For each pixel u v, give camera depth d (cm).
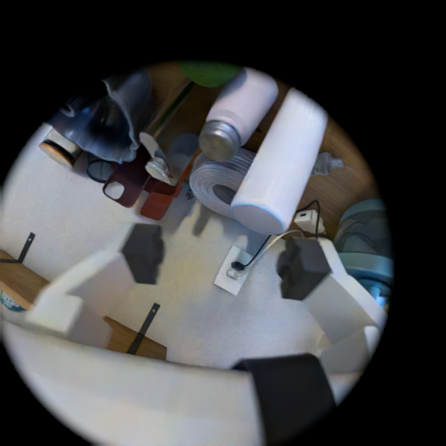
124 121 31.2
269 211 11.9
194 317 48.4
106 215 47.4
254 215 13.4
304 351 50.7
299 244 5.7
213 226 49.7
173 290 48.2
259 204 11.9
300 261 5.3
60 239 46.2
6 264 38.1
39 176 46.1
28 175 45.8
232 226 50.1
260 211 12.4
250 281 50.0
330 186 24.8
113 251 5.5
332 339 5.3
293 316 50.7
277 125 13.3
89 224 47.0
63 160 37.8
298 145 12.0
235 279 48.1
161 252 7.1
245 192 12.6
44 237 45.8
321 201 28.9
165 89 22.9
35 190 45.9
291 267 5.9
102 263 5.2
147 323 47.0
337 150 18.8
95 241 47.0
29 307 31.1
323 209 30.4
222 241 49.7
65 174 46.8
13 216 45.1
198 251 49.1
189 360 47.9
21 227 45.2
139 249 5.6
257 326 49.8
